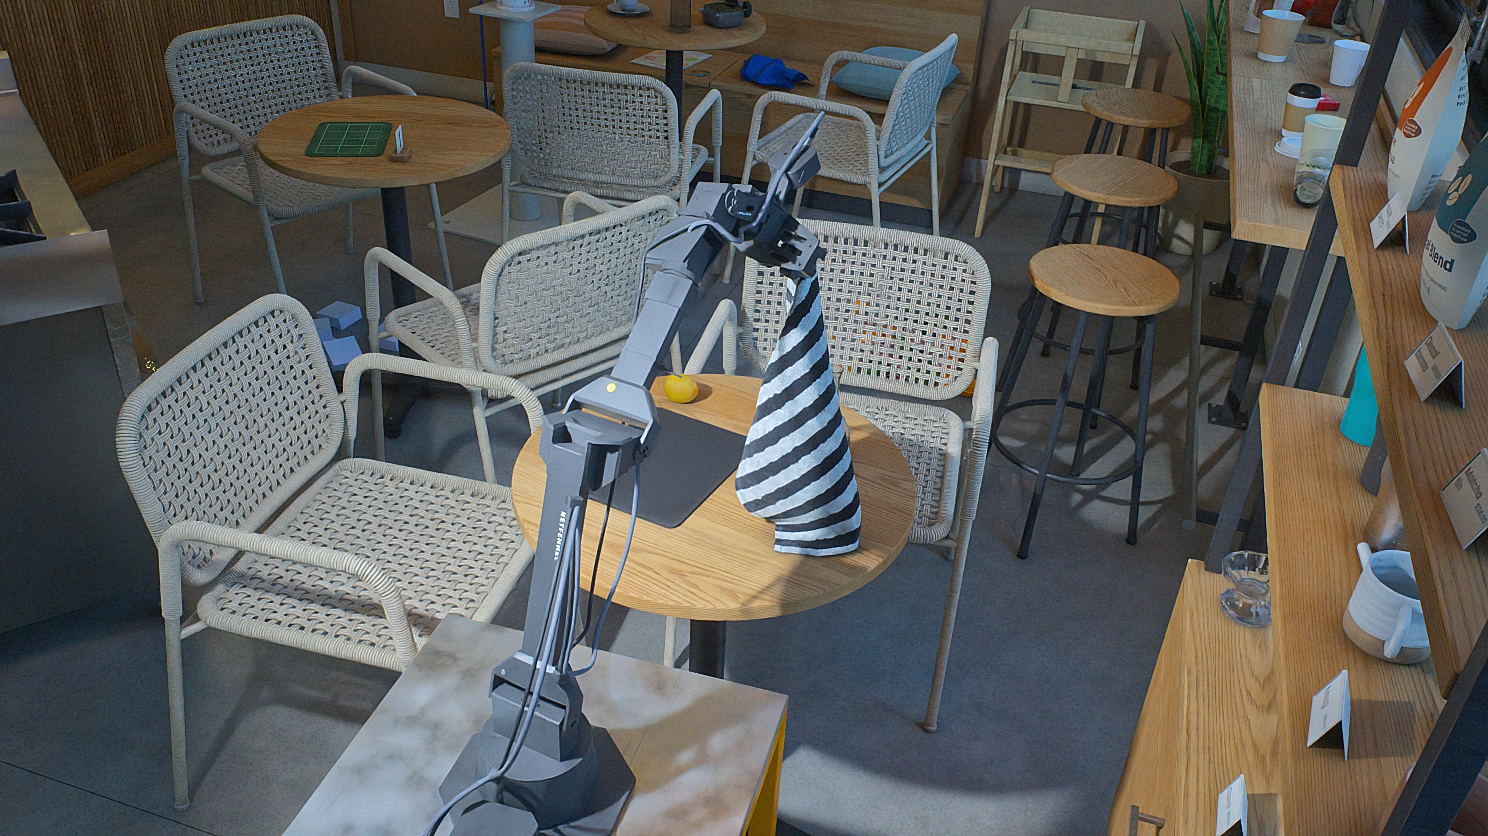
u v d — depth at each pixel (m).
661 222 2.626
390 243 3.120
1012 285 4.166
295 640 1.909
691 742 1.463
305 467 2.216
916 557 2.881
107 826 2.134
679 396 1.967
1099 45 4.108
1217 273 4.330
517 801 1.314
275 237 4.209
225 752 2.286
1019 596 2.779
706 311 3.895
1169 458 3.296
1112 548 2.947
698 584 1.610
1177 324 3.976
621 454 1.230
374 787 1.383
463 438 3.215
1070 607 2.755
